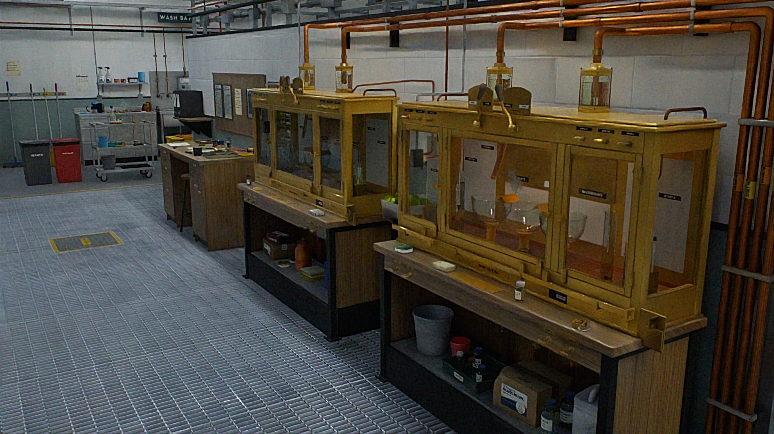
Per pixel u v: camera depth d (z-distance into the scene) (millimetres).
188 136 10848
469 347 3666
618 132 2379
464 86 3798
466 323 3885
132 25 12056
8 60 11326
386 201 4045
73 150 10042
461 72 3877
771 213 2353
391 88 4533
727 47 2517
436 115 3292
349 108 4095
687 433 2864
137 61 12416
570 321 2560
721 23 2434
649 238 2345
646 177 2301
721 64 2545
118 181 10210
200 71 8129
